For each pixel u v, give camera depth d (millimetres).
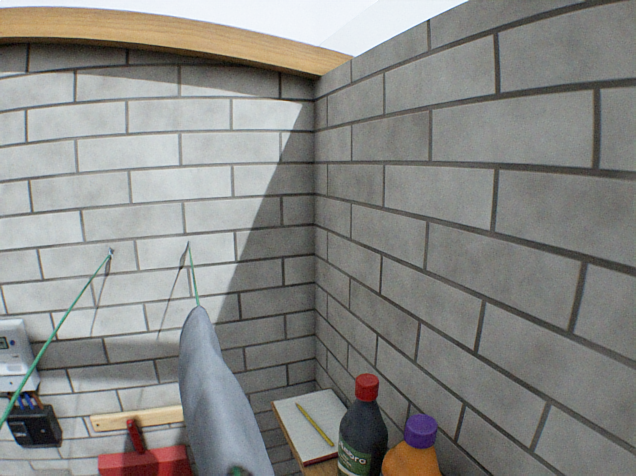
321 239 817
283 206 813
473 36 336
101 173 645
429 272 463
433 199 442
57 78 566
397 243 530
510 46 294
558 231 277
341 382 777
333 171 722
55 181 609
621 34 187
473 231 381
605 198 230
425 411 483
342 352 758
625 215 215
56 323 659
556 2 233
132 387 754
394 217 531
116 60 606
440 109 408
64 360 678
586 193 247
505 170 329
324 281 822
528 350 313
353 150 633
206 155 723
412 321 507
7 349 573
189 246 703
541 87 272
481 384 377
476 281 382
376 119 549
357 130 611
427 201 454
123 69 617
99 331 702
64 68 567
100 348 709
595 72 218
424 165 452
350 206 666
